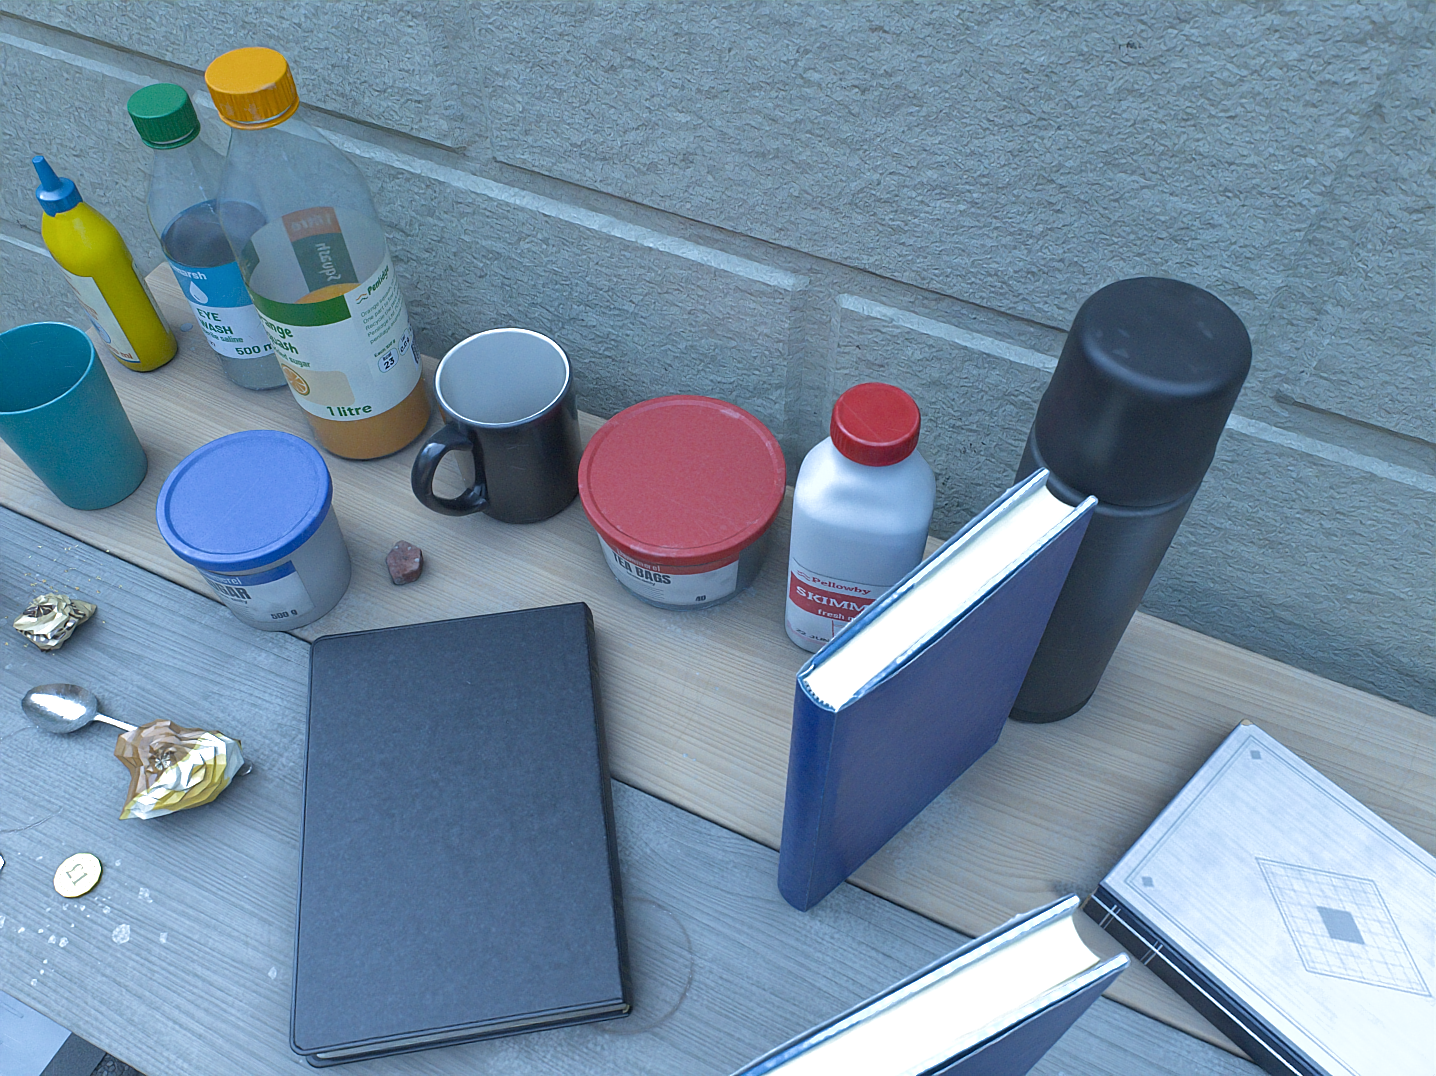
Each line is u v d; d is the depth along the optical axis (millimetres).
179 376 814
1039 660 600
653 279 705
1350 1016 544
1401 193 477
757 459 678
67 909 598
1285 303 540
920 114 545
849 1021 358
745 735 652
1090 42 485
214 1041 561
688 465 676
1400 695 696
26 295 1098
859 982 575
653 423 694
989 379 649
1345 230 502
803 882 561
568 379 678
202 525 635
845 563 599
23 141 898
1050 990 368
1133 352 454
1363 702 661
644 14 569
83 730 657
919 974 369
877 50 530
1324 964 558
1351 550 629
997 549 465
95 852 616
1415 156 465
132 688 672
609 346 771
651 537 646
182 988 575
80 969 581
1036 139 529
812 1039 355
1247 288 540
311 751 619
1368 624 664
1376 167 476
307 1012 542
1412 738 648
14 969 581
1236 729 629
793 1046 363
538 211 704
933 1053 357
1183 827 598
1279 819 600
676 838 618
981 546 466
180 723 659
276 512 639
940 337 642
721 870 608
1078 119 513
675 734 653
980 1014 363
